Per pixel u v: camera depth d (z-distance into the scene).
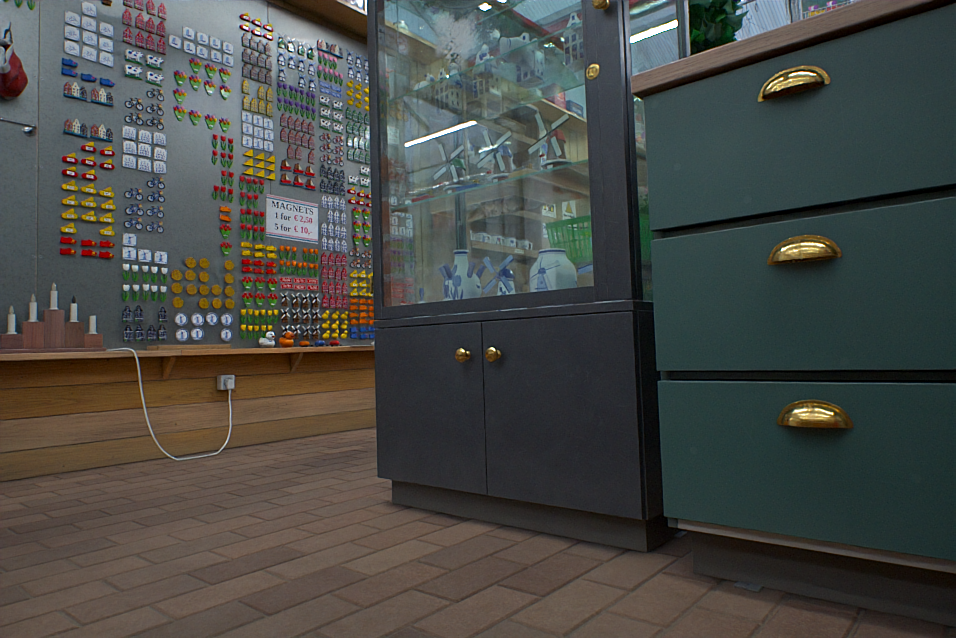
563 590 1.076
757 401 1.008
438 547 1.333
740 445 1.023
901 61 0.894
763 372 1.023
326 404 3.300
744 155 1.030
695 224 1.088
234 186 2.993
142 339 2.626
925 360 0.867
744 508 1.017
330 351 3.344
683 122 1.098
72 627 0.992
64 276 2.432
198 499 1.864
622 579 1.118
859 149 0.925
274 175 3.147
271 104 3.173
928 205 0.870
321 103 3.401
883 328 0.900
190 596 1.105
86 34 2.540
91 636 0.958
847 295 0.930
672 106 1.112
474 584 1.118
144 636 0.951
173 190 2.772
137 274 2.630
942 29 0.864
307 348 3.121
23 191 2.349
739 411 1.025
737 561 1.089
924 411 0.867
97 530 1.555
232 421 2.903
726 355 1.041
